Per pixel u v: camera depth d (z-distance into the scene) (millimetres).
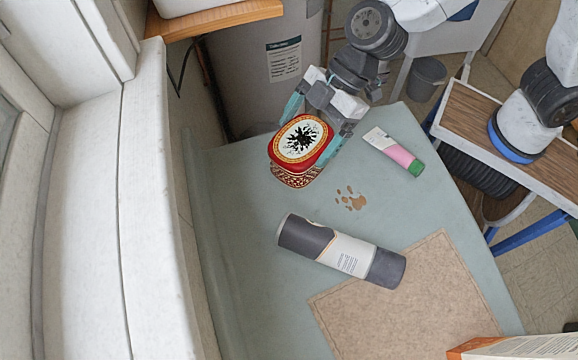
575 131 1397
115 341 156
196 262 381
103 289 171
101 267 178
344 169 557
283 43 1012
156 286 173
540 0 1393
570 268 1266
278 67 1107
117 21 234
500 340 320
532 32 1565
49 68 209
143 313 165
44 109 224
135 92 256
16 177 174
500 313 418
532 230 780
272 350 413
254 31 940
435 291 443
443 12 324
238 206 526
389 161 563
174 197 220
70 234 190
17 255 157
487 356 286
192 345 159
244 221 513
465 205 515
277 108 1320
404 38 382
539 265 1293
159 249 185
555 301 1193
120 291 171
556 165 630
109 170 215
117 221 197
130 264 180
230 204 528
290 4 880
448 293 440
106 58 233
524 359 223
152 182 209
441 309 428
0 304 129
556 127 523
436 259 468
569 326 1076
